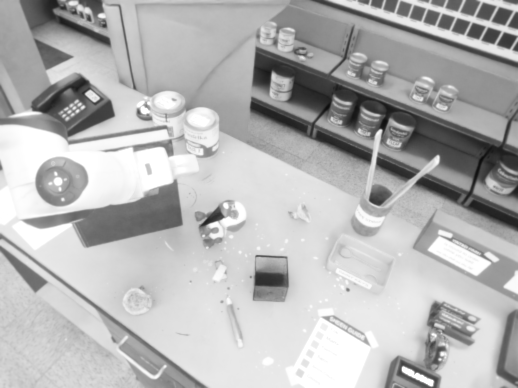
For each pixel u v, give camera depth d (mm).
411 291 929
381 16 2351
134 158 613
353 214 1079
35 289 1658
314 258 970
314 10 2590
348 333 845
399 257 993
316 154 2610
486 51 2157
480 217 2344
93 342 1662
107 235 928
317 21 2523
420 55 2303
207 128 1098
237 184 1120
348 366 797
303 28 2609
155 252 944
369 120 2443
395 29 2382
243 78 1670
